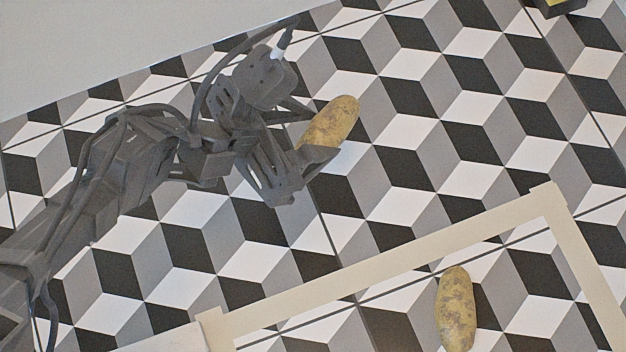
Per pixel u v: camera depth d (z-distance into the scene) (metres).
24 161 1.013
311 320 0.890
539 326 0.866
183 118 0.688
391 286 0.901
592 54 1.024
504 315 0.875
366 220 0.941
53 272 0.551
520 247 0.910
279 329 0.888
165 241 0.947
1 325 0.479
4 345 0.449
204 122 0.736
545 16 1.048
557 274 0.892
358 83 1.028
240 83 0.717
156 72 1.061
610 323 0.859
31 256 0.518
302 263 0.922
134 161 0.620
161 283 0.923
